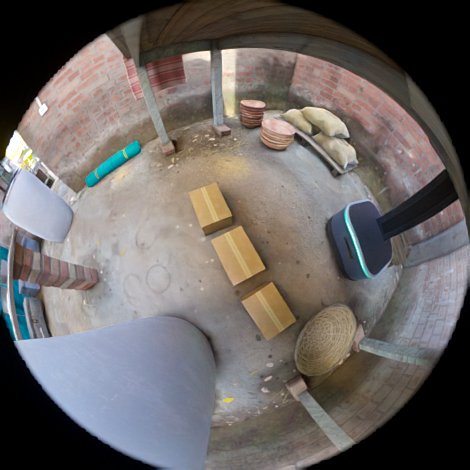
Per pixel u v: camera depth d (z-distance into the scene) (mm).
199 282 717
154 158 1018
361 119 603
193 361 303
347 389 269
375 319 595
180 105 924
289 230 817
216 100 796
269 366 559
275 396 468
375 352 325
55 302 532
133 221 822
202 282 717
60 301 555
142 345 235
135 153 1000
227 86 892
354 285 702
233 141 1079
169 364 225
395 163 529
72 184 804
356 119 656
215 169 957
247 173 949
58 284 357
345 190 954
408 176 440
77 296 614
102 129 646
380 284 688
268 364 564
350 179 1012
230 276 605
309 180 956
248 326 647
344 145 815
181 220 826
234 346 608
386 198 810
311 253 774
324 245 791
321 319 637
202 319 655
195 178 929
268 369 553
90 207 869
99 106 424
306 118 906
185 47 245
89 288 652
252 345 610
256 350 600
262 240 795
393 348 209
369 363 324
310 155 1069
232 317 662
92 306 612
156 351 243
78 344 98
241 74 771
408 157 347
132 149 949
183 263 746
